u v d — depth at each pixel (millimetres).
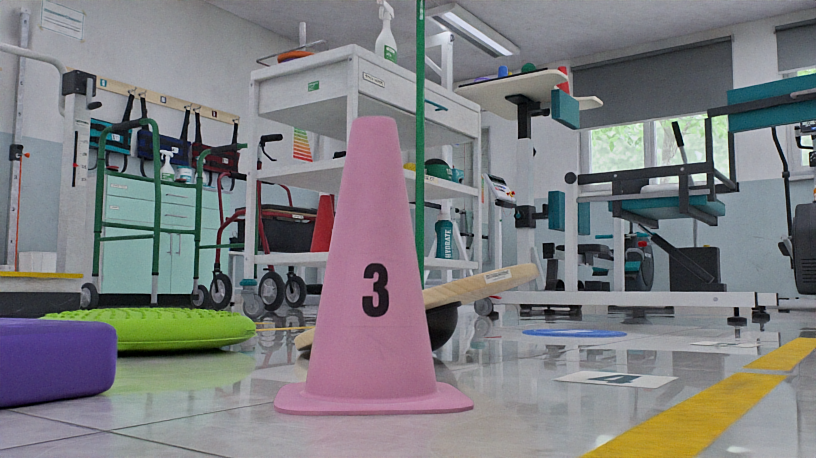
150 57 5040
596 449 362
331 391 496
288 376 679
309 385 517
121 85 4810
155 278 2596
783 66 5627
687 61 6085
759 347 1112
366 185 529
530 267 875
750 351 1029
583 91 6634
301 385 578
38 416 453
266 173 2314
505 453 354
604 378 674
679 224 6018
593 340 1255
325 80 2187
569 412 480
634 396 559
